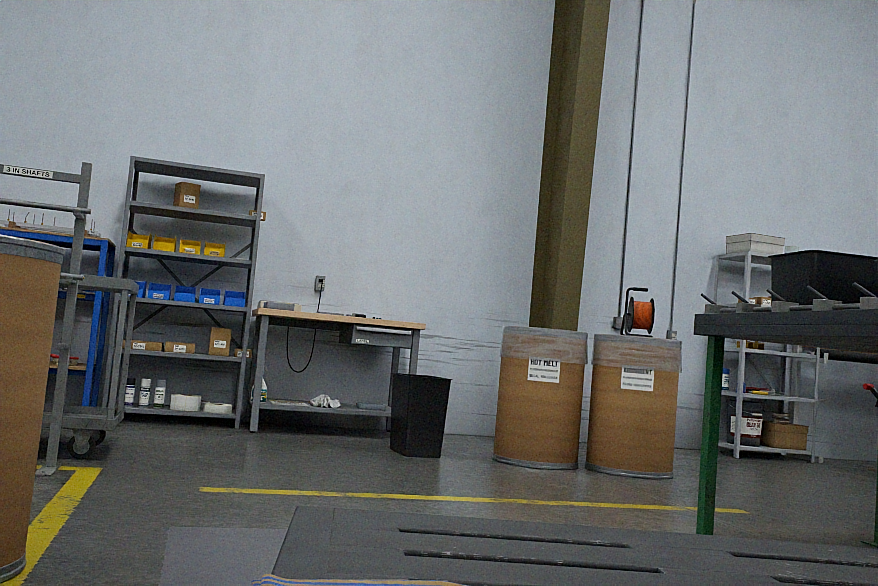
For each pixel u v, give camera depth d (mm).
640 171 7535
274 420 6583
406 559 931
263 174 6126
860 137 8180
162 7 6497
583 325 7322
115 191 6346
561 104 7248
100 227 6307
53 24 6285
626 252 7463
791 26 8025
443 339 6978
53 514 2964
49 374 6171
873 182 8198
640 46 7564
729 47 7835
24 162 6190
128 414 6302
